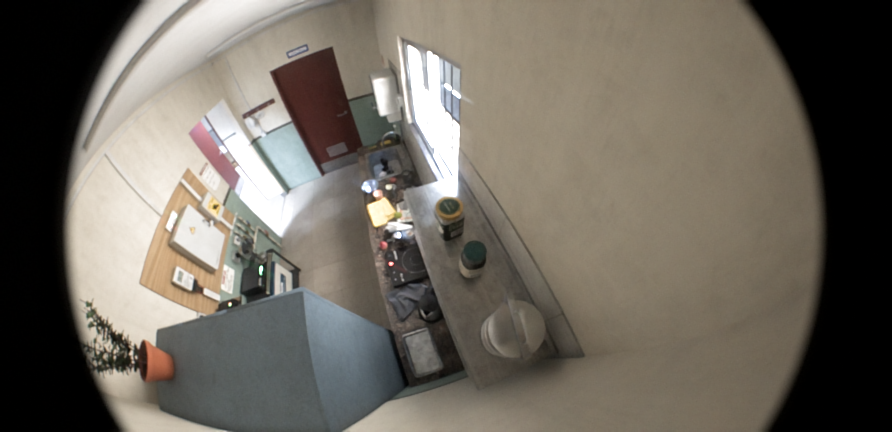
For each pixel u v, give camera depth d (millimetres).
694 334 130
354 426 433
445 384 868
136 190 445
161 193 728
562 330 442
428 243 706
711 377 59
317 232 2823
